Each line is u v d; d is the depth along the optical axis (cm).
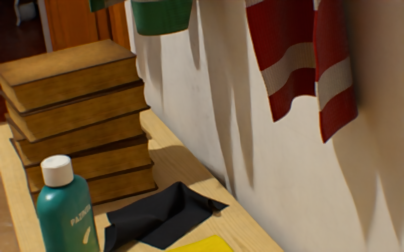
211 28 110.6
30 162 109.8
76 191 80.9
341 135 77.9
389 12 63.3
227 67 107.7
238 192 116.3
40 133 106.9
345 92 69.9
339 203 82.0
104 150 112.5
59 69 108.6
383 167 70.7
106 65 109.9
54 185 79.7
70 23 260.5
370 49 68.0
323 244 88.8
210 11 109.2
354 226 79.6
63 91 108.2
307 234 93.0
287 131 91.8
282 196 98.4
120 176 115.9
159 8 97.2
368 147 72.7
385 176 70.7
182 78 132.2
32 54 383.4
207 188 116.8
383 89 67.4
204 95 121.8
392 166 69.0
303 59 76.6
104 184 115.8
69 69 107.9
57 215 78.8
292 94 77.5
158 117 149.1
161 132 141.0
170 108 145.4
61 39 274.4
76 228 81.2
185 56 127.2
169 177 122.0
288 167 94.1
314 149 85.3
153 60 149.8
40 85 106.4
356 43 70.3
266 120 97.8
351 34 70.8
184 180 120.3
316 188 87.2
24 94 105.7
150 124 145.5
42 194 79.7
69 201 79.7
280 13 71.5
